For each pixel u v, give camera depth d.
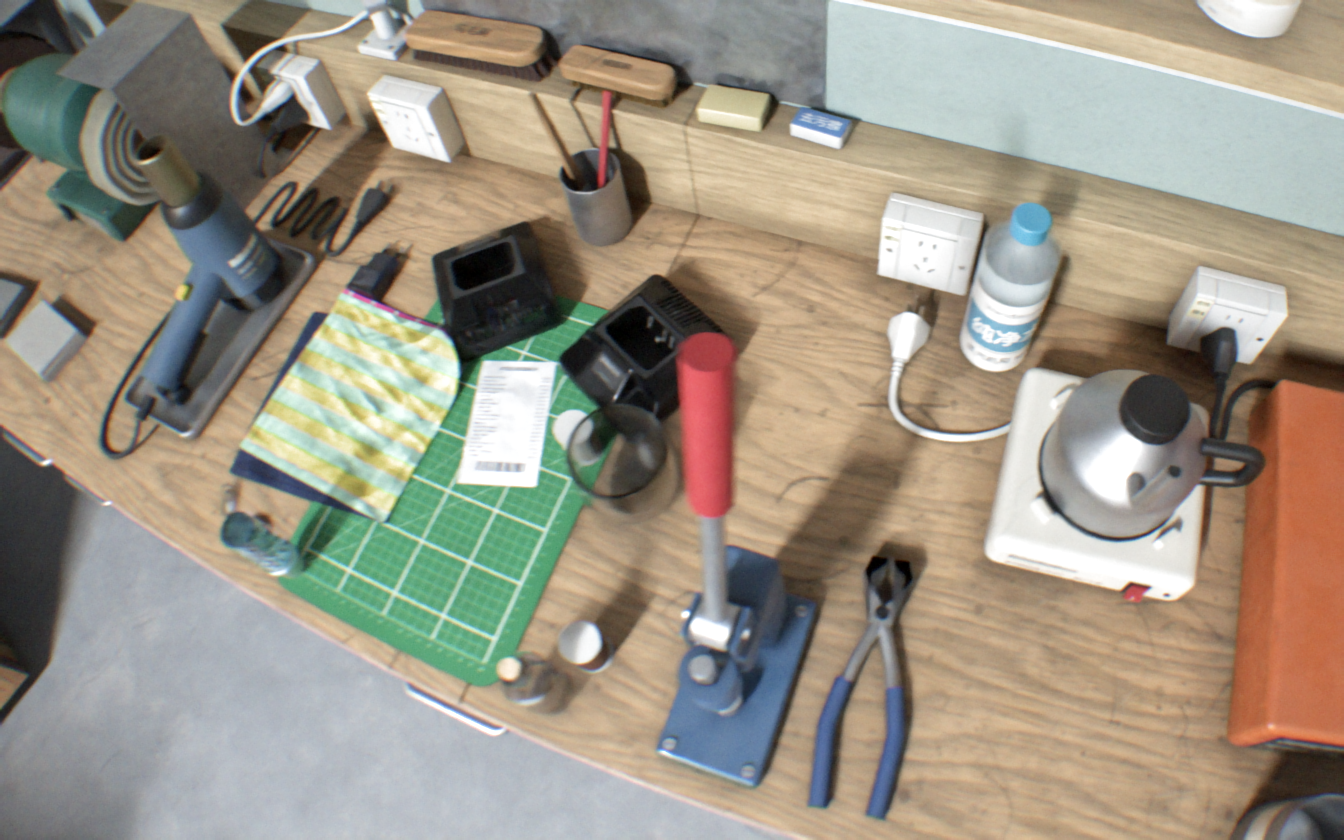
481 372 0.751
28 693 1.141
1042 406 0.691
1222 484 0.612
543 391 0.742
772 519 0.678
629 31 0.791
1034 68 0.694
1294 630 0.535
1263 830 0.468
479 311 0.779
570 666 0.590
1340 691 0.504
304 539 0.633
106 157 0.703
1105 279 0.775
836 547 0.663
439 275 0.778
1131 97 0.685
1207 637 0.611
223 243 0.708
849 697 0.585
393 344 0.764
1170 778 0.541
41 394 0.695
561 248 0.852
